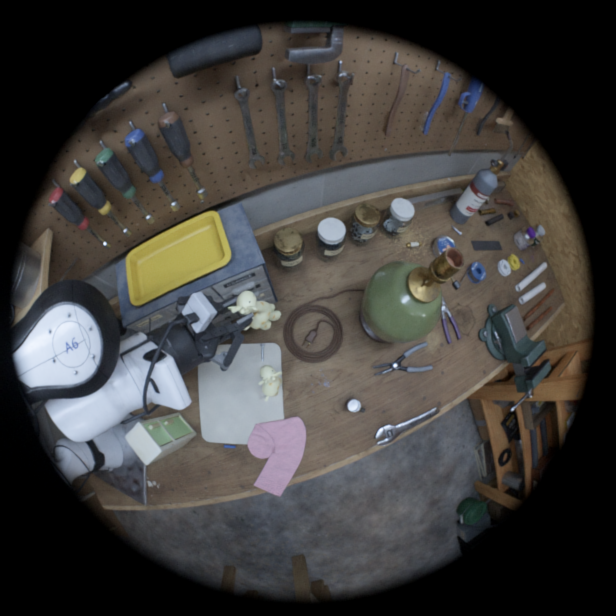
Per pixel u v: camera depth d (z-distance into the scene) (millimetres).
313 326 691
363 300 554
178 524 1257
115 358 187
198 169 373
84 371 147
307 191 599
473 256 742
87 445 458
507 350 614
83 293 156
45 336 120
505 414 1158
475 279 704
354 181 621
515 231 775
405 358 669
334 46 184
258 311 461
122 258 511
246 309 416
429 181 708
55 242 307
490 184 541
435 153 578
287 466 599
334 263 732
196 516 1288
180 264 463
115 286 591
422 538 1212
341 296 710
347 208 697
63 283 144
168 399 263
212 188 433
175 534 1227
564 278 689
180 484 582
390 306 469
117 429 603
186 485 582
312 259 735
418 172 658
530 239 687
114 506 535
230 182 439
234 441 616
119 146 243
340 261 734
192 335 347
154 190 365
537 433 824
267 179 473
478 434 1408
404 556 1171
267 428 613
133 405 257
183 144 273
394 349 675
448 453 1389
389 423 628
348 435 623
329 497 1346
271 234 682
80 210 272
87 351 149
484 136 482
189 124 277
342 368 665
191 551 1188
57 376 128
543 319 687
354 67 257
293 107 320
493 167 500
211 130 307
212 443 617
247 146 371
